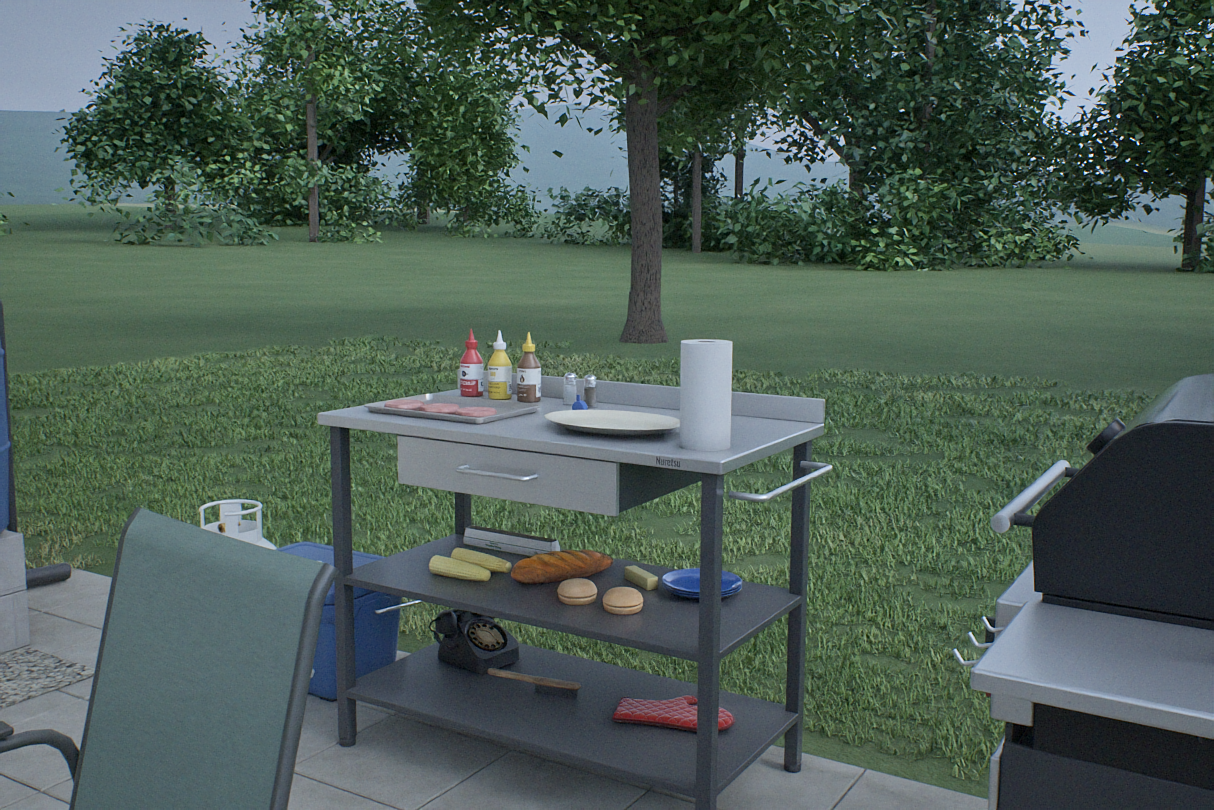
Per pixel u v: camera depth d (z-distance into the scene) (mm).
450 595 2836
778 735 2794
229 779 1512
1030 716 1569
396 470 6629
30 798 2764
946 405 9118
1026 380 11093
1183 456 1428
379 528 5317
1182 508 1436
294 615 1468
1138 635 1409
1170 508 1443
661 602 2794
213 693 1565
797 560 2852
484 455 2679
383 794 2796
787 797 2798
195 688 1594
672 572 2936
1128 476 1464
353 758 2986
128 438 7539
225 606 1577
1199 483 1422
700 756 2478
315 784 2846
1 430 3623
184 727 1597
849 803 2770
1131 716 1214
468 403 3097
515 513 5570
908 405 9376
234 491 5971
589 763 2636
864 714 3251
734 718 2829
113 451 7118
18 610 3743
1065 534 1513
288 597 1484
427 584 2923
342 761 2969
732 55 16238
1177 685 1252
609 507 2514
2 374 3650
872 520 5540
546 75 13511
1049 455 7116
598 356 12860
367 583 2940
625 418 2790
